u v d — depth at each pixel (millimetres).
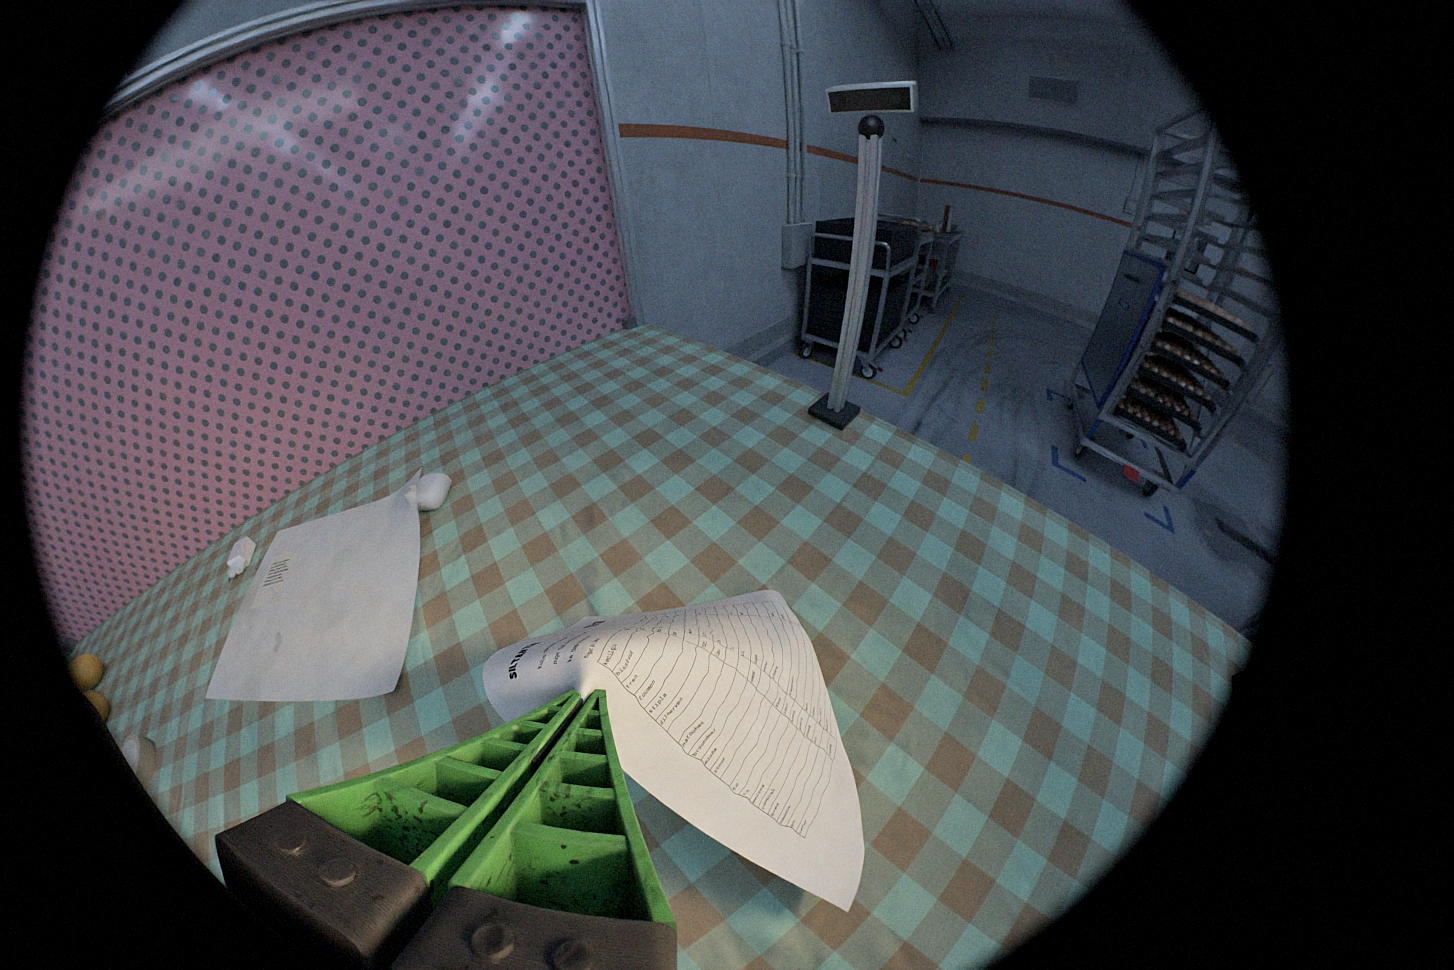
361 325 459
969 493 304
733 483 381
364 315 456
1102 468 1076
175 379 253
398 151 368
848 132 1842
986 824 83
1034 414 1542
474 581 309
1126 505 860
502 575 314
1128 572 159
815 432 430
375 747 167
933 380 1993
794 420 456
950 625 206
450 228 486
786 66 1219
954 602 220
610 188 623
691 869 113
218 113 154
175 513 288
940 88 2179
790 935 68
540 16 357
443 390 611
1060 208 2000
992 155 2325
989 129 2172
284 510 419
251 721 149
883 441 396
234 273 279
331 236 365
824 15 1181
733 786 102
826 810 103
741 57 1083
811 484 362
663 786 92
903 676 188
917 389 1933
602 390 586
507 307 623
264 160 239
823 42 1293
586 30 407
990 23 1290
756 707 129
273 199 277
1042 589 195
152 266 174
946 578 239
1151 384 782
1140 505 818
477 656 245
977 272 3237
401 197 409
